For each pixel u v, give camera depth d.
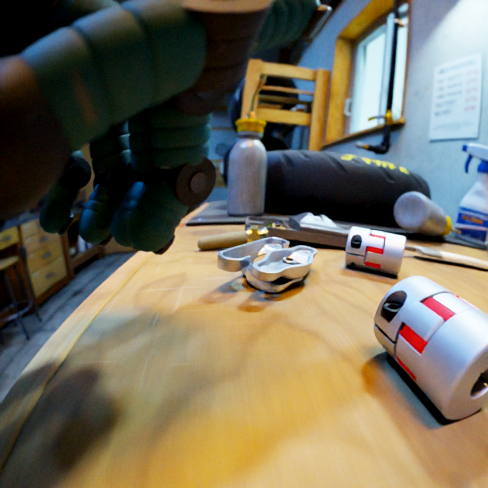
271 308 0.121
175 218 0.061
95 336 0.087
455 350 0.058
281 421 0.065
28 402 0.052
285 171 0.392
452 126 0.544
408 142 0.749
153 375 0.074
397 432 0.065
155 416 0.060
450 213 0.643
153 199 0.055
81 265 2.923
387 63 0.900
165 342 0.089
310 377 0.082
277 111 1.367
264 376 0.080
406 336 0.073
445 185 0.638
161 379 0.073
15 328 1.435
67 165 0.054
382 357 0.095
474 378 0.058
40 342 1.354
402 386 0.081
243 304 0.122
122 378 0.070
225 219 0.346
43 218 0.054
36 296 1.681
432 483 0.051
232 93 4.835
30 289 1.589
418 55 0.553
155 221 0.057
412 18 0.483
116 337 0.088
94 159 0.057
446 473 0.053
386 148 0.815
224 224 0.333
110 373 0.071
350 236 0.177
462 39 0.368
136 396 0.065
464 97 0.465
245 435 0.060
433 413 0.071
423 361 0.066
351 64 1.181
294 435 0.062
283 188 0.407
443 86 0.515
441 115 0.568
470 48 0.365
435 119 0.596
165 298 0.121
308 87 1.693
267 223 0.258
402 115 0.737
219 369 0.080
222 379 0.077
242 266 0.128
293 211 0.439
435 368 0.062
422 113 0.643
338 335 0.106
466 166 0.448
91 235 0.066
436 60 0.495
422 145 0.688
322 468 0.054
